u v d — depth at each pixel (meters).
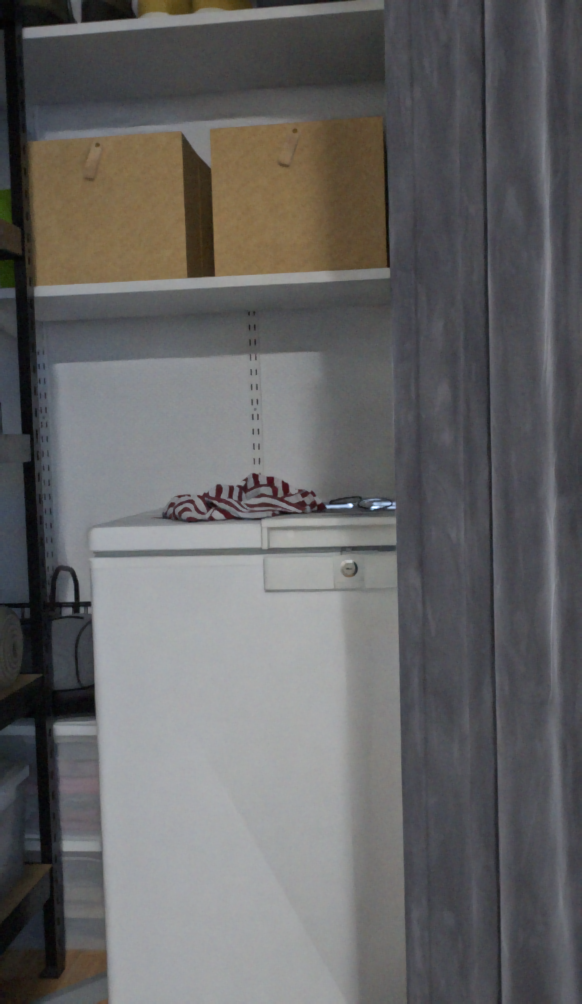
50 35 2.037
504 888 1.000
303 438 2.418
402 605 1.039
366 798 1.694
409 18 1.006
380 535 1.664
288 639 1.697
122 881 1.748
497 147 0.959
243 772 1.715
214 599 1.708
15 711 1.868
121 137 2.045
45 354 2.466
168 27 2.013
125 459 2.469
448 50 0.999
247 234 2.024
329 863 1.706
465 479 1.023
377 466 2.401
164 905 1.741
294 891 1.714
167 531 1.708
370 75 2.316
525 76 0.952
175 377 2.446
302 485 2.423
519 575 0.970
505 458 0.971
